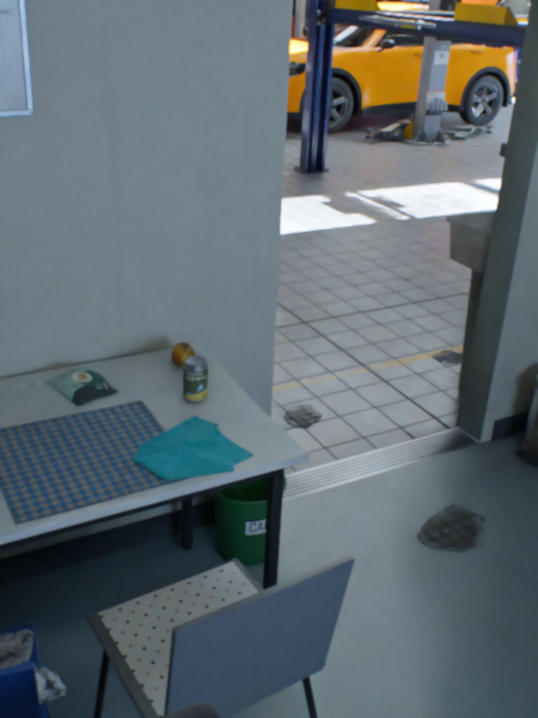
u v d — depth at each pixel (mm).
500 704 2120
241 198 2297
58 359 2228
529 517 2886
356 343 4207
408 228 6225
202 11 2013
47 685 1549
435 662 2246
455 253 3439
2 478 1719
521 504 2957
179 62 2040
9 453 1809
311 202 6813
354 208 6697
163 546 2653
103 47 1932
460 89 10525
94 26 1901
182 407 2038
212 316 2420
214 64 2088
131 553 2613
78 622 2324
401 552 2679
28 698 1237
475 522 2846
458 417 3446
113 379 2160
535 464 3188
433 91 9363
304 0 11390
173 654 1308
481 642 2322
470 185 7683
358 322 4467
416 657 2260
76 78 1932
